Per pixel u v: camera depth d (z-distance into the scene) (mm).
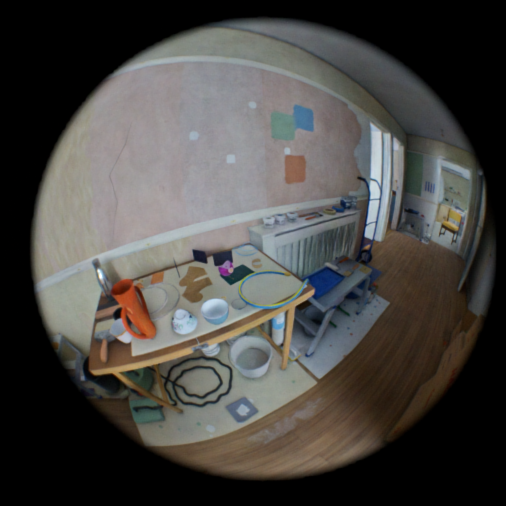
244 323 557
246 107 789
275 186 1124
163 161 699
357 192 1711
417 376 639
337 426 543
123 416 414
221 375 963
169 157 707
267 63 676
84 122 296
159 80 444
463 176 3074
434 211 2463
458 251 2013
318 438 491
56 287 445
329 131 1181
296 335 1280
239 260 933
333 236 1419
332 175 1387
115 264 722
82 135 332
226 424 618
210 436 515
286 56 686
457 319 878
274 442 504
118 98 364
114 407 443
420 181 2571
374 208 2608
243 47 529
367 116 1370
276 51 631
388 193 2327
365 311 1411
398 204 3002
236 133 839
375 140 2086
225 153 861
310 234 1233
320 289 1020
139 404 570
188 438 463
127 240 731
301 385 880
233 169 927
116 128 460
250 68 649
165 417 567
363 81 1021
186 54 411
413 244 2605
